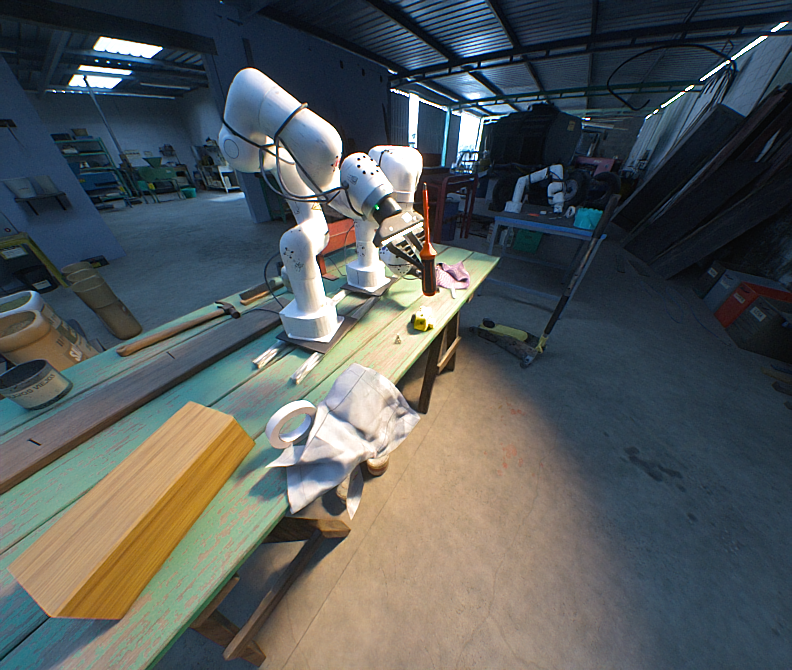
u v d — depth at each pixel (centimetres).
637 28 360.3
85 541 24.0
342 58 483.8
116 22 235.7
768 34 294.3
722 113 347.8
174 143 827.4
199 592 28.2
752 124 279.4
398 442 60.3
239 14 321.8
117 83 587.0
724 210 298.6
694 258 284.6
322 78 466.9
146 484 29.4
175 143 829.7
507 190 579.6
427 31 425.7
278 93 35.7
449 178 276.4
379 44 468.4
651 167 791.6
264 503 36.9
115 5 230.5
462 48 495.5
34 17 192.8
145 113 734.2
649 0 312.2
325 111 500.6
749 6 298.5
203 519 34.6
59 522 25.1
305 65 430.6
